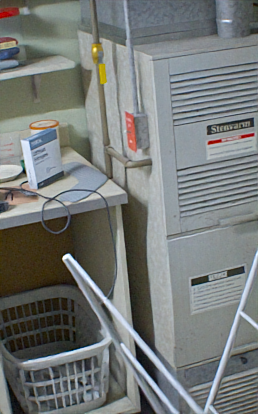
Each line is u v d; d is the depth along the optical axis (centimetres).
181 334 271.1
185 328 270.9
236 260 270.2
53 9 301.1
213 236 264.7
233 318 276.3
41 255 325.6
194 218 260.5
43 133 271.0
